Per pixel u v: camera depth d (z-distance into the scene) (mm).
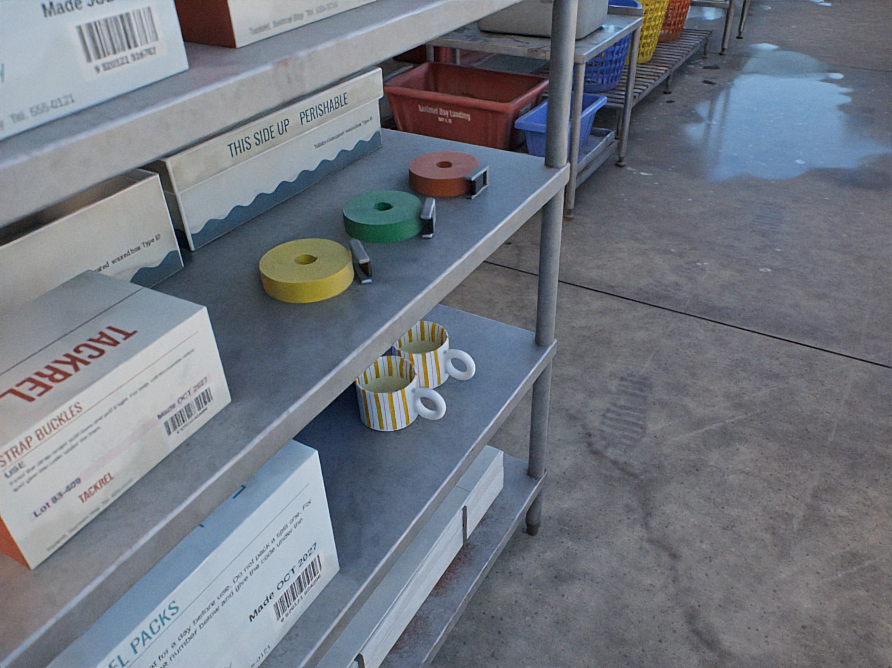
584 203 2823
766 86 3954
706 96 3844
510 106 2686
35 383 503
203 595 656
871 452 1691
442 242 865
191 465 574
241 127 866
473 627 1354
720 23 5160
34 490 480
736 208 2750
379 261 832
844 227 2601
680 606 1377
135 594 618
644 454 1707
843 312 2163
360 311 748
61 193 388
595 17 2541
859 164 3056
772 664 1278
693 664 1283
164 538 532
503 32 2599
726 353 2016
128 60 438
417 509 944
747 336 2078
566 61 953
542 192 992
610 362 1998
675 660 1290
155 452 570
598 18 2572
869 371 1934
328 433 1066
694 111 3656
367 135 1087
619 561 1464
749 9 5498
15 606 473
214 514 687
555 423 1803
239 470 587
